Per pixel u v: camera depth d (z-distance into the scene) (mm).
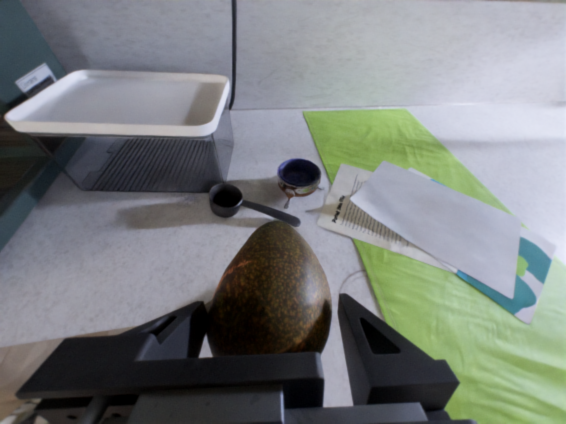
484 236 293
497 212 322
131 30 367
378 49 436
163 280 241
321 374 61
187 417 56
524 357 207
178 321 96
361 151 408
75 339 74
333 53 431
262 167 369
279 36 399
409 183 354
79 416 68
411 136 448
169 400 59
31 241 265
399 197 333
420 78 491
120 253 260
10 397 176
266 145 410
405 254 271
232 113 481
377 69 464
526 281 255
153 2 345
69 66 393
